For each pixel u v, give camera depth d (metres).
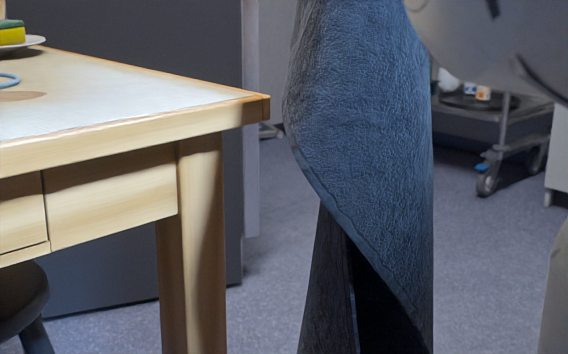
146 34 1.586
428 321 0.615
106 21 1.543
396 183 0.561
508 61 0.199
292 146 0.579
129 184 0.651
